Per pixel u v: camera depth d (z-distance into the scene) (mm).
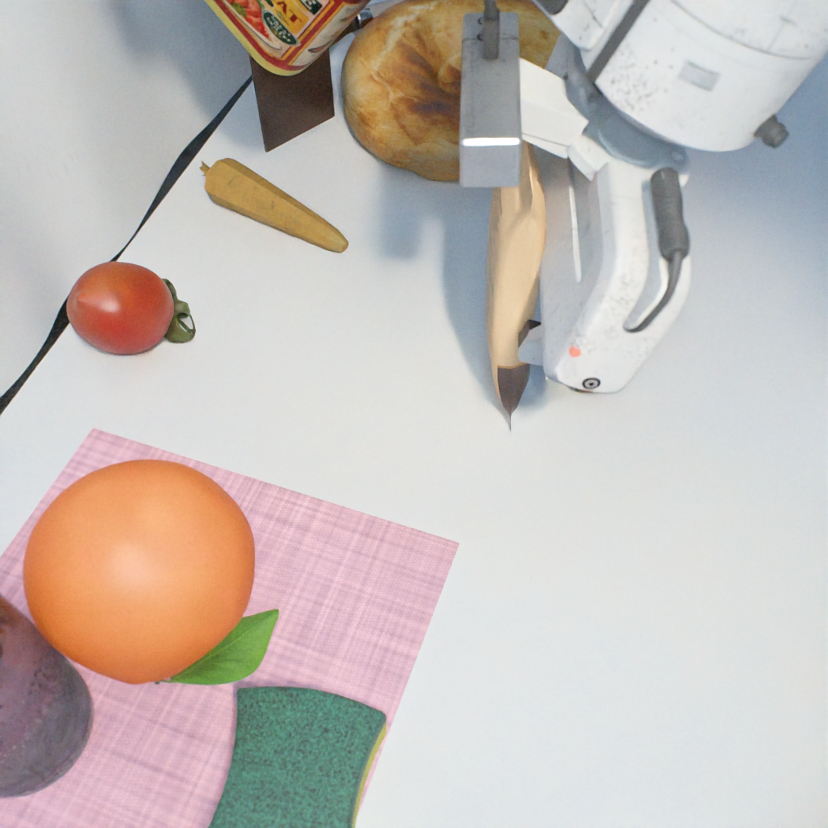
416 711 435
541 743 425
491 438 534
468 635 459
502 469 520
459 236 642
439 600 471
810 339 579
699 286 609
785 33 314
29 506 508
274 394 556
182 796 411
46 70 518
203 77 700
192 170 690
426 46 732
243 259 630
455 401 551
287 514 501
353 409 548
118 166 609
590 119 407
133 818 405
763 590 472
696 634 458
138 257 632
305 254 632
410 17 732
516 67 382
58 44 520
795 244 633
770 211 655
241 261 628
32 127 527
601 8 345
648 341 373
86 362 573
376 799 411
